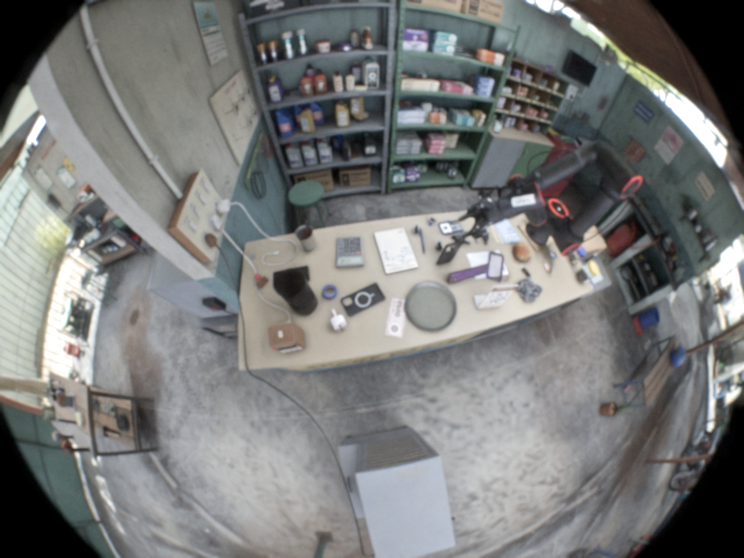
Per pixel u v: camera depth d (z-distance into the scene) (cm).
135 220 40.0
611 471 80.2
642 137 111.3
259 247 96.5
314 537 89.7
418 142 185.5
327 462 123.0
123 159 29.2
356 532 93.9
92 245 149.6
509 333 164.1
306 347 76.7
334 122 167.5
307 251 95.1
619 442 94.9
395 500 58.7
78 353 132.6
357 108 154.0
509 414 133.8
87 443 42.1
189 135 56.0
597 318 163.8
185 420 127.5
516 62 120.8
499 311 81.9
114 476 71.9
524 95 147.6
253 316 81.7
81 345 139.9
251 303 84.2
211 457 115.7
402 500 58.6
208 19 42.0
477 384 147.1
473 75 139.0
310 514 100.9
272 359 74.4
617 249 184.8
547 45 100.3
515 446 120.6
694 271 72.7
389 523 53.2
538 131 187.6
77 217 145.1
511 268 90.9
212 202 67.2
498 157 194.3
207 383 144.9
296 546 83.1
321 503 106.4
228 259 85.1
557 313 169.7
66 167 85.1
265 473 115.3
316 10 87.6
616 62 76.8
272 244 97.1
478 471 114.7
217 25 50.6
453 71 144.4
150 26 17.4
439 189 238.7
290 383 149.5
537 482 100.5
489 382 147.1
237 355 157.5
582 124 180.1
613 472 78.3
